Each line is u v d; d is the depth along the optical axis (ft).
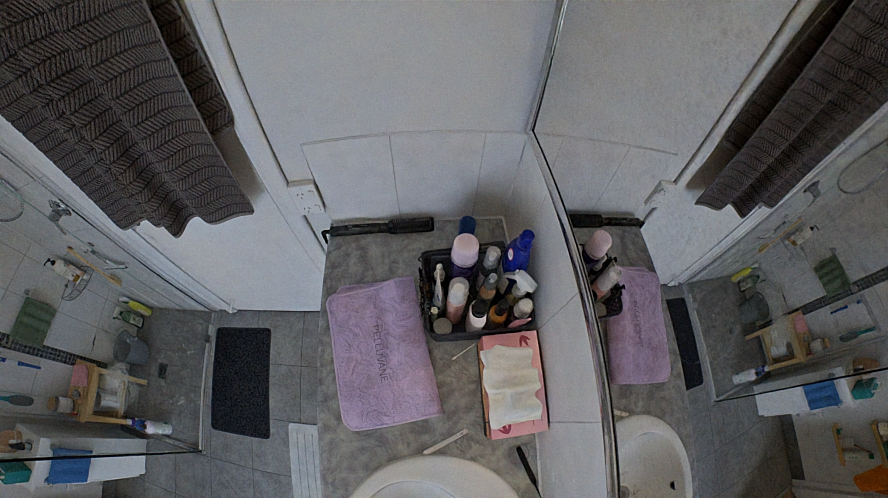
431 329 2.259
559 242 1.603
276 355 4.460
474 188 2.432
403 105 1.720
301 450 3.673
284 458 3.587
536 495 1.608
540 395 1.734
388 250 2.598
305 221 2.601
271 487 3.288
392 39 1.306
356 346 2.139
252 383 4.157
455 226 2.730
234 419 3.790
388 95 1.642
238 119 1.523
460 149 2.052
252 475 3.341
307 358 4.480
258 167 1.945
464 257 1.834
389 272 2.497
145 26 0.667
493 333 2.042
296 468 3.505
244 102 1.420
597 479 0.989
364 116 1.763
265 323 4.729
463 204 2.610
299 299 4.388
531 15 1.179
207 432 3.585
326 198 2.392
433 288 2.306
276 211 2.500
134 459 2.748
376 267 2.517
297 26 1.130
